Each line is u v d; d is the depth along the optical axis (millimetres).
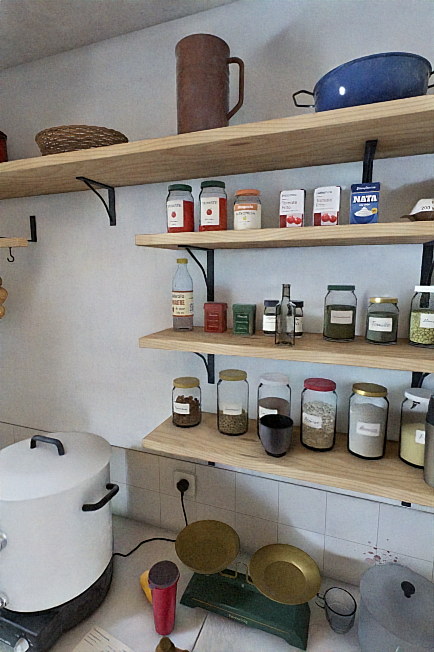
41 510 865
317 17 917
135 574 1135
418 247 908
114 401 1343
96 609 1018
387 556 1042
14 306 1464
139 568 1157
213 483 1225
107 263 1265
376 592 892
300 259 1019
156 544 1259
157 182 1138
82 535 935
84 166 962
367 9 875
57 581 905
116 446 1365
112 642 926
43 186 1186
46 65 1239
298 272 1027
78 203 1273
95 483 961
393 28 862
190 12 1024
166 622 930
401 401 975
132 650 906
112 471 1386
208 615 999
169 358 1227
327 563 1114
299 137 758
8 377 1538
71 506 903
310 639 933
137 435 1326
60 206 1304
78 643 924
